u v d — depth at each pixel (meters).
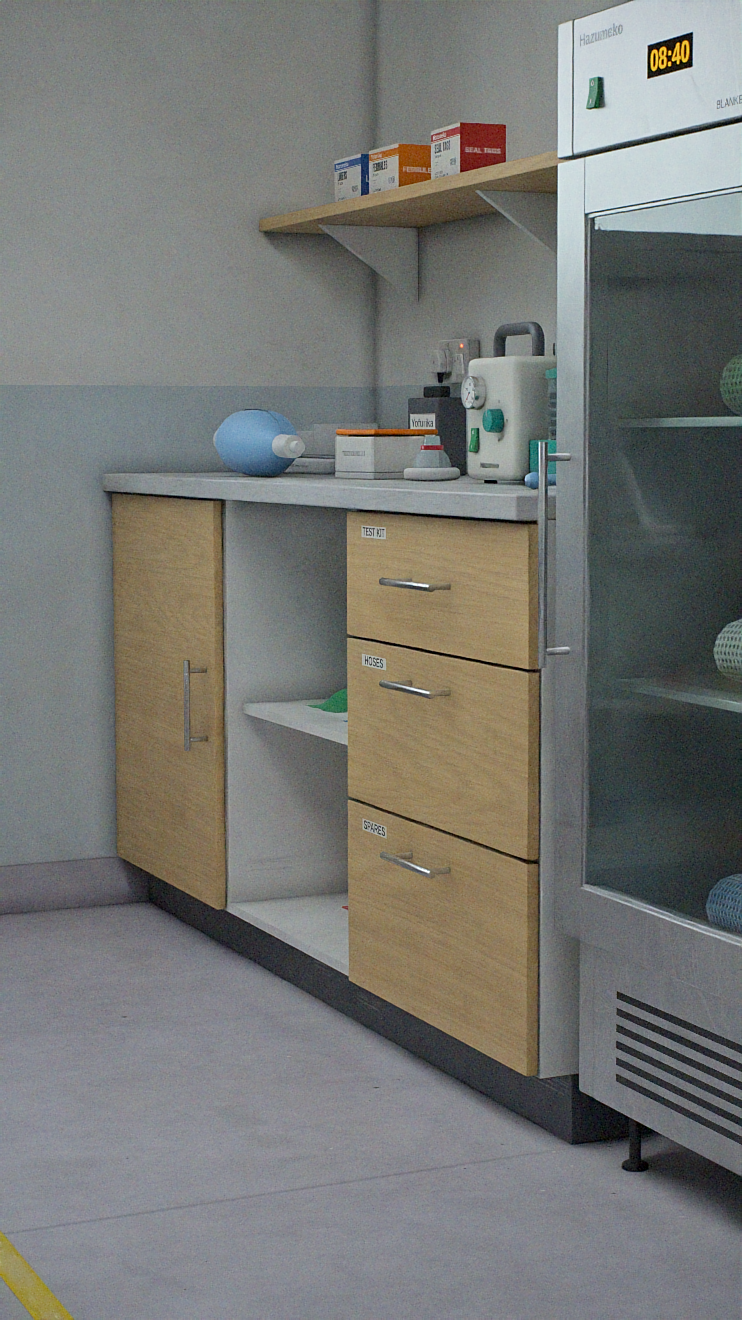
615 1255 2.709
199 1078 3.457
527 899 3.064
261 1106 3.312
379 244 4.611
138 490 4.421
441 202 4.129
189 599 4.240
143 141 4.612
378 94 4.794
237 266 4.720
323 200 4.786
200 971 4.143
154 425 4.677
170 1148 3.119
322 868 4.246
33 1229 2.804
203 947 4.335
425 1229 2.799
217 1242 2.757
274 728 4.179
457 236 4.488
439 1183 2.970
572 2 4.034
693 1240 2.758
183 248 4.668
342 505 3.521
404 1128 3.205
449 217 4.419
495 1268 2.668
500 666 3.121
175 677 4.332
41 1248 2.738
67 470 4.610
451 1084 3.420
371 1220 2.832
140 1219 2.838
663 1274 2.647
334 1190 2.944
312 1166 3.041
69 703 4.657
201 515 4.160
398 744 3.419
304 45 4.736
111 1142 3.146
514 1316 2.523
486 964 3.184
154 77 4.609
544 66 4.137
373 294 4.853
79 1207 2.883
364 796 3.544
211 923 4.415
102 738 4.694
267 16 4.696
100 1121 3.242
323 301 4.807
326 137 4.775
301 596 4.177
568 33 2.857
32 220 4.532
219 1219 2.837
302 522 4.164
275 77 4.716
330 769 4.234
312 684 4.202
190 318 4.688
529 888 3.064
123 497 4.571
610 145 2.776
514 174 3.694
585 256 2.847
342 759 4.242
